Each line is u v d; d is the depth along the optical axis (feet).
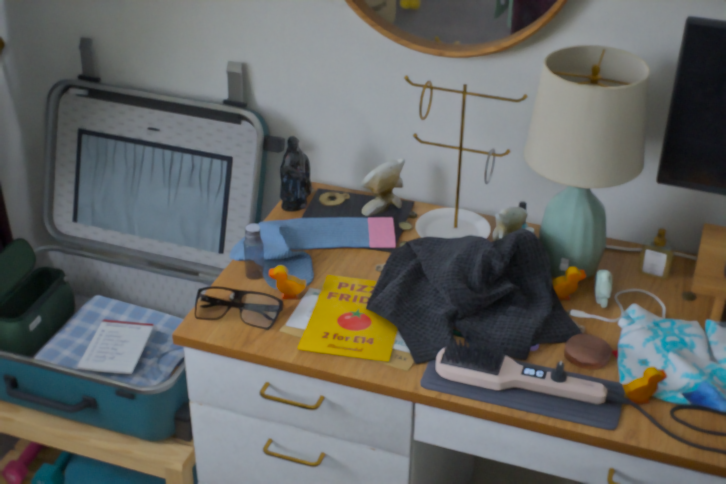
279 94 7.029
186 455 6.605
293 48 6.812
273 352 5.724
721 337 5.716
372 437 5.804
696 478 5.210
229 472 6.359
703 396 5.351
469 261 6.035
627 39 6.062
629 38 6.055
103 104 7.346
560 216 6.072
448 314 5.849
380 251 6.517
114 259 7.454
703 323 5.966
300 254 6.409
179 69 7.189
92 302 7.382
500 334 5.791
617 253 6.523
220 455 6.305
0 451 8.545
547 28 6.184
